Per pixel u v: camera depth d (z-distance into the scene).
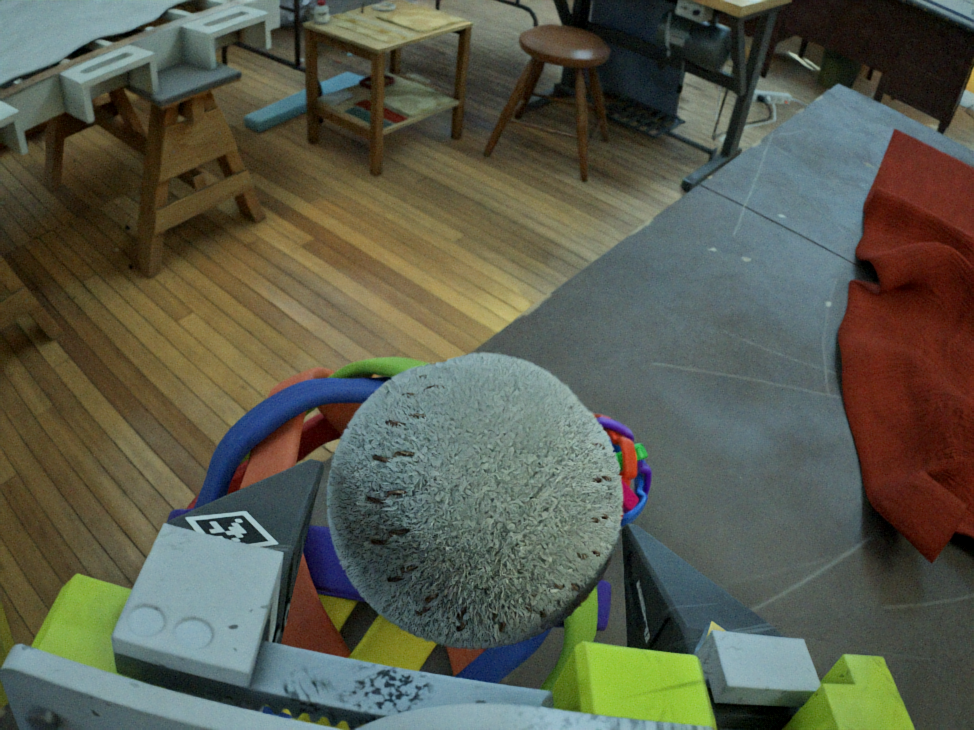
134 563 1.381
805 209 0.932
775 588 0.512
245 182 2.123
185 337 1.867
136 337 1.847
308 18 3.352
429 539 0.171
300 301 2.017
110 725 0.097
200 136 1.898
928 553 0.503
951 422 0.586
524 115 3.027
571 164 2.748
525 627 0.186
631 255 0.799
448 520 0.169
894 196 0.913
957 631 0.490
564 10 2.851
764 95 3.503
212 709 0.099
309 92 2.527
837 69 3.780
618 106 2.978
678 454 0.599
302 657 0.113
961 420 0.583
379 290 2.084
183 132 1.844
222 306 1.970
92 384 1.711
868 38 3.313
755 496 0.574
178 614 0.107
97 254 2.086
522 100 2.876
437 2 3.888
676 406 0.639
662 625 0.161
